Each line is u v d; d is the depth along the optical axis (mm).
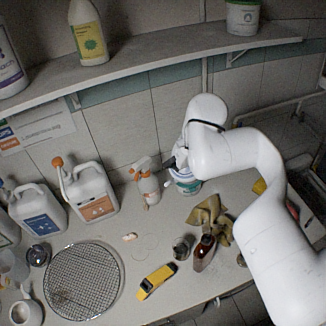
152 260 845
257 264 251
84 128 835
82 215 907
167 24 682
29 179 899
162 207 998
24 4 501
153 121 922
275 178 311
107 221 980
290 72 976
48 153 850
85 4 438
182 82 842
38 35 575
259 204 281
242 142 377
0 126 702
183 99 897
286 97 1084
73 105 759
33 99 475
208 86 892
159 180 1098
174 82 832
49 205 842
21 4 497
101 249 850
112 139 914
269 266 235
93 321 704
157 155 1057
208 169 375
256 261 253
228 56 819
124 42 637
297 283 206
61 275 787
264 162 375
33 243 934
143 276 806
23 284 806
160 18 662
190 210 972
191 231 907
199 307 975
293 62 939
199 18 694
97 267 844
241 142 377
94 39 493
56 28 581
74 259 873
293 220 264
